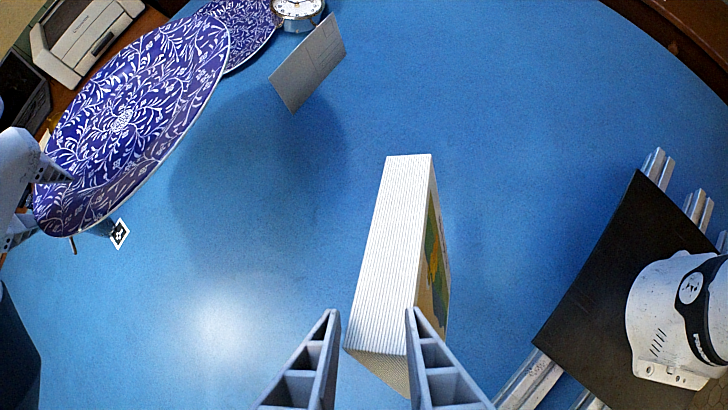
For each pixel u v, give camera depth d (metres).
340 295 0.448
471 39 0.526
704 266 0.229
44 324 0.523
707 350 0.193
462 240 0.442
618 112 0.450
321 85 0.545
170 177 0.548
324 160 0.505
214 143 0.550
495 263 0.426
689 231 0.340
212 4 0.639
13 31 0.682
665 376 0.291
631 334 0.319
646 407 0.292
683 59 0.542
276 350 0.440
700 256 0.272
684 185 0.398
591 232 0.413
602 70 0.474
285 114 0.540
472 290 0.422
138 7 0.775
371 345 0.119
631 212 0.366
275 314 0.454
